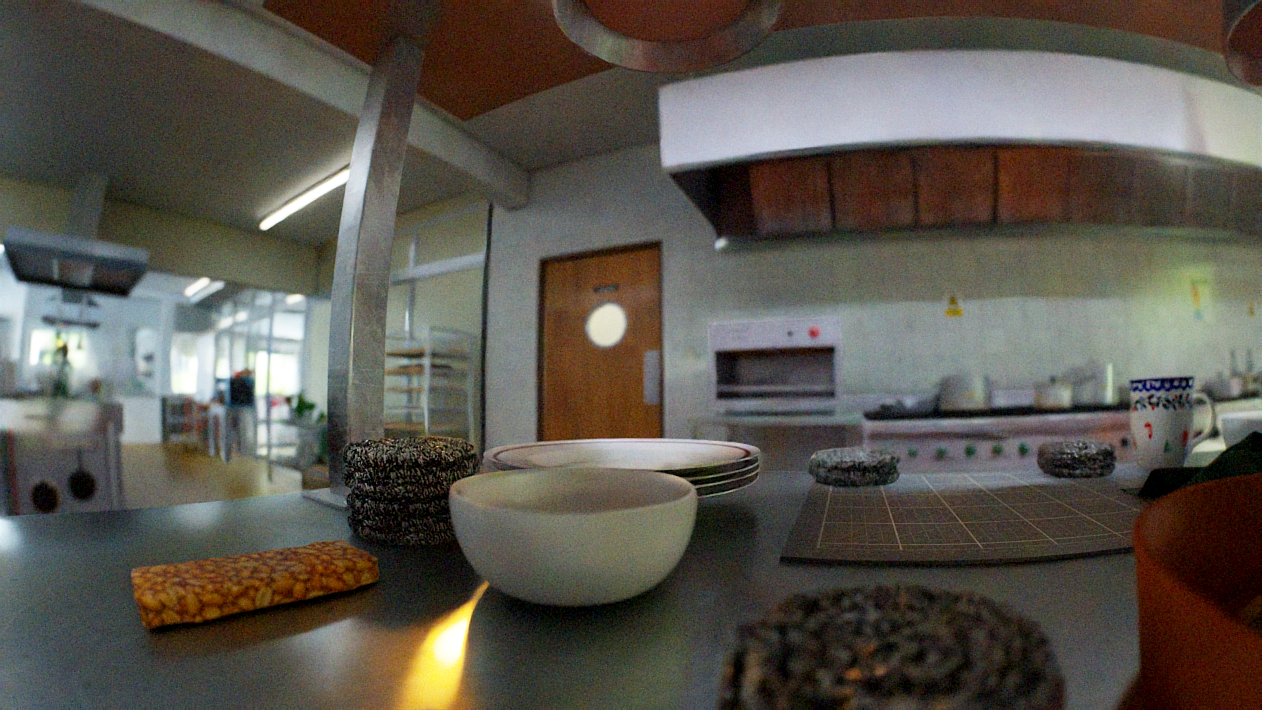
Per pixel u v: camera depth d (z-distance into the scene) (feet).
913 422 5.569
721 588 0.691
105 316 16.552
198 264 11.902
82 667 0.203
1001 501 0.974
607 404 10.848
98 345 23.997
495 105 1.762
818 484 1.464
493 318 12.202
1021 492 1.025
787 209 8.500
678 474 1.182
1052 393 5.141
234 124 7.487
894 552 0.749
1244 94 2.059
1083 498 0.838
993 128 4.568
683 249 10.073
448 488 0.911
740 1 0.907
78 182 6.468
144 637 0.312
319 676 0.369
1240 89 2.096
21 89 2.880
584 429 11.068
